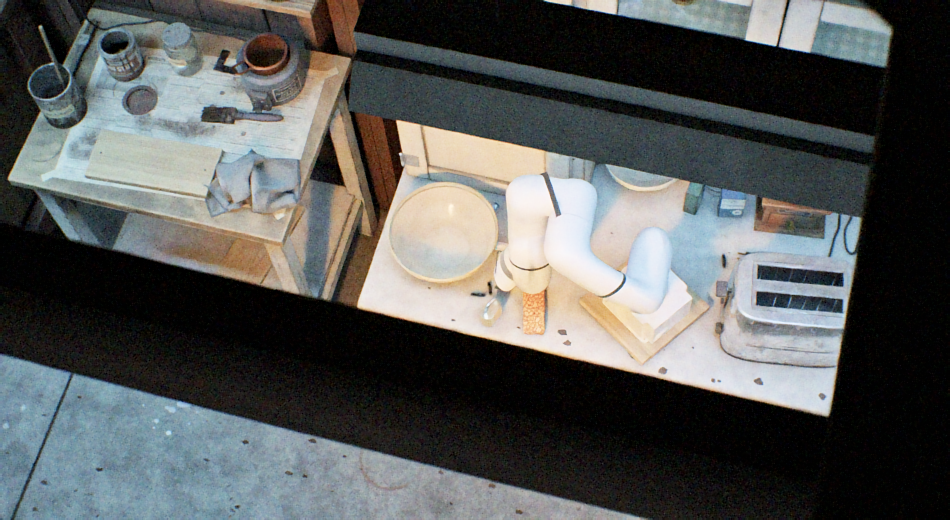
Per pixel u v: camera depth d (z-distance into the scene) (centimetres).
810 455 68.2
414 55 151.9
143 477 356.6
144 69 318.0
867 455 66.0
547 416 69.9
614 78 146.3
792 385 269.7
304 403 78.9
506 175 284.3
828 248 282.9
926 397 67.1
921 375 67.7
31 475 358.6
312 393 76.7
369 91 154.3
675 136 147.8
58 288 74.7
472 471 81.9
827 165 144.9
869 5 34.9
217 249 359.2
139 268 75.0
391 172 366.7
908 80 75.6
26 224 372.5
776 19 213.2
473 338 72.1
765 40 218.8
